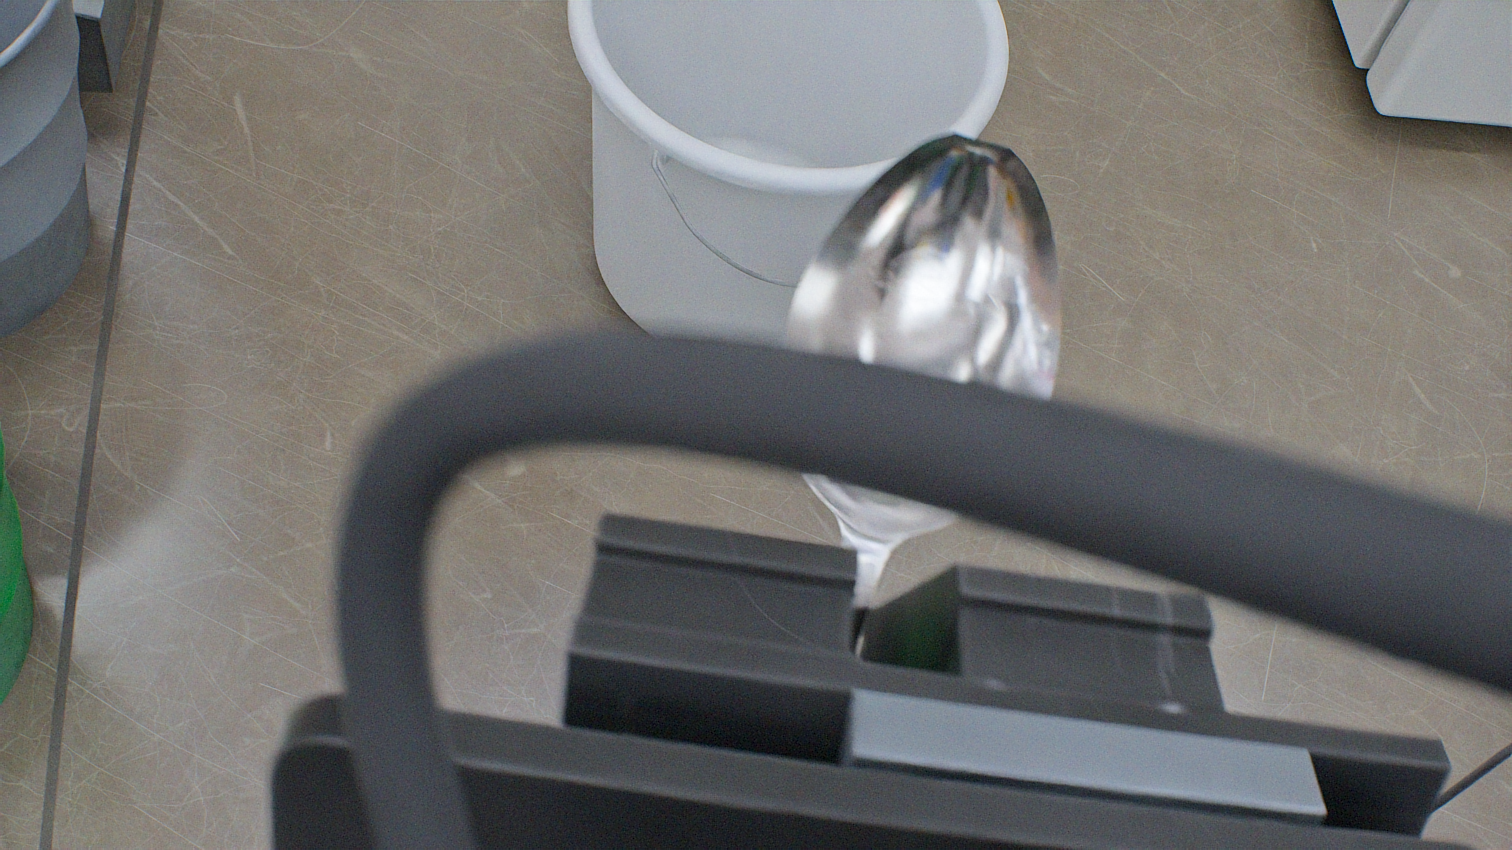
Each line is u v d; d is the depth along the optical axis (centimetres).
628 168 120.6
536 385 6.4
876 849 13.9
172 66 143.7
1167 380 142.8
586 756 13.9
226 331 131.6
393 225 138.8
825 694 15.2
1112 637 16.9
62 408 126.2
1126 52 161.3
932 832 13.8
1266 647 131.6
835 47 137.0
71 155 122.0
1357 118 161.9
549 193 142.7
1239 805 14.5
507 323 135.8
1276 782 14.8
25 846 109.8
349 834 14.2
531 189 142.7
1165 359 143.8
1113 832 14.0
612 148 121.4
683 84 140.2
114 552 121.2
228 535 123.2
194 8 147.2
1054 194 151.0
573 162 144.7
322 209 138.6
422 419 7.0
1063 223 149.5
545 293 137.7
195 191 137.6
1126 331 144.6
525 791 13.8
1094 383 141.5
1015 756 14.6
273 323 132.6
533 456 130.3
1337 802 15.5
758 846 14.0
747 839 13.9
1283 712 129.0
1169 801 14.5
